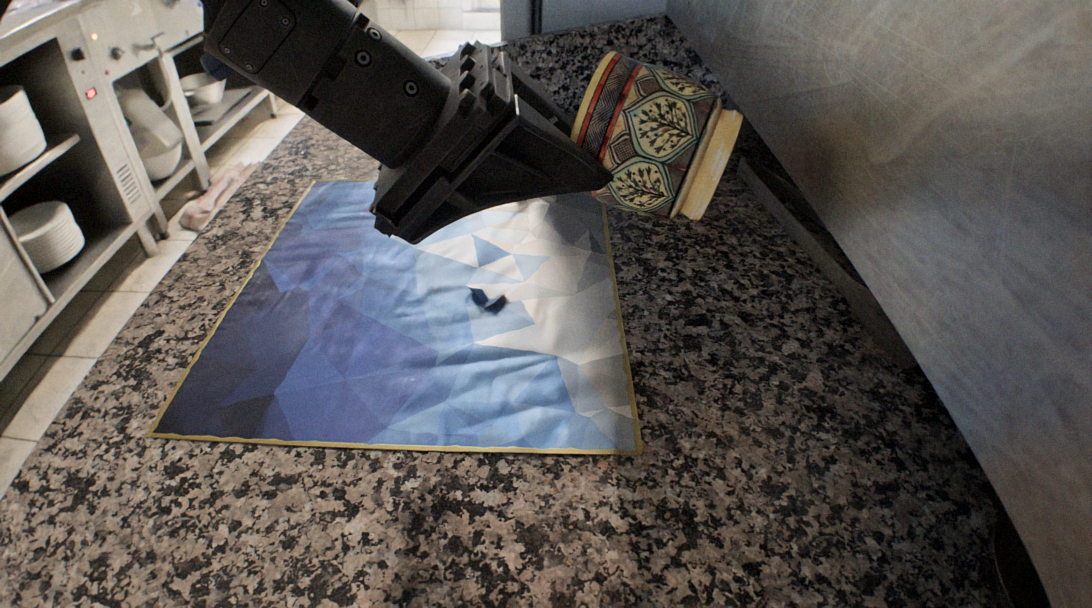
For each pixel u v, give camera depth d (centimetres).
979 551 25.3
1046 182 13.3
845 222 24.2
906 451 30.3
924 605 23.4
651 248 45.9
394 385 33.8
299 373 34.5
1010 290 14.7
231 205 50.8
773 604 23.9
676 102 29.6
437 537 26.4
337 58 24.6
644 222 49.1
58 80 137.0
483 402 32.9
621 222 49.1
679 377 34.8
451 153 27.5
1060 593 11.7
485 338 37.1
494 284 41.7
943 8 17.1
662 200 31.5
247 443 30.3
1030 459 13.6
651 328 38.3
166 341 36.5
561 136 28.3
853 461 29.9
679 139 29.5
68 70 135.4
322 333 37.3
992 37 14.9
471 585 24.7
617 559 25.7
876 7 21.1
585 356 35.9
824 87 25.9
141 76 250.0
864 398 33.4
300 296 40.4
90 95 144.6
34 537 24.8
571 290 41.3
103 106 150.6
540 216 49.5
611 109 30.0
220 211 49.9
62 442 29.6
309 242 45.9
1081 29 11.4
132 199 166.8
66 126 146.1
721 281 42.5
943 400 17.5
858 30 22.6
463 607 23.9
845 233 24.2
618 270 43.5
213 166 237.2
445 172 28.1
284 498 27.8
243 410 32.0
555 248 45.6
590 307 39.8
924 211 18.7
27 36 117.6
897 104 20.1
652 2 64.2
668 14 59.8
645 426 31.8
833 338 37.7
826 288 42.1
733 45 38.9
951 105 17.1
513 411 32.4
